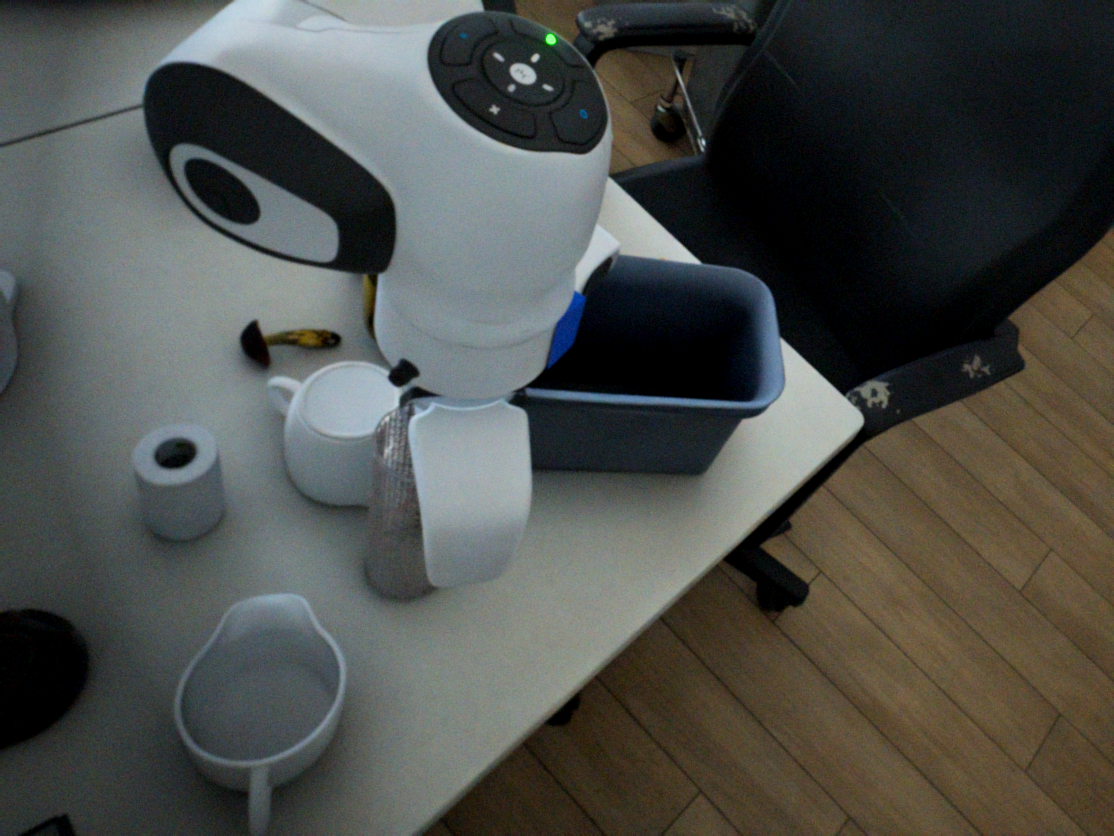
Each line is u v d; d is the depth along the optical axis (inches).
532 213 15.76
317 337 30.45
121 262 30.22
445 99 14.65
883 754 59.14
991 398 80.89
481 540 19.77
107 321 28.94
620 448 30.53
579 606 28.80
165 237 31.27
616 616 29.01
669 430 30.13
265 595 25.97
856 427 36.67
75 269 29.56
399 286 17.59
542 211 15.82
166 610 24.94
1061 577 72.14
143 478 23.92
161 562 25.56
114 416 27.37
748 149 53.50
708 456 31.81
